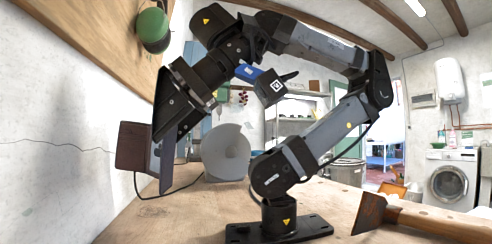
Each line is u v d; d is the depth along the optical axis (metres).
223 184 0.573
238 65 0.259
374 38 2.057
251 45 0.249
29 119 0.089
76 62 0.153
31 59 0.085
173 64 0.205
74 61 0.149
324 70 3.054
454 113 1.647
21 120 0.080
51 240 0.095
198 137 1.116
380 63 0.291
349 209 0.344
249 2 1.415
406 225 0.222
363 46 2.166
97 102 0.219
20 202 0.072
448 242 0.156
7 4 0.053
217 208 0.368
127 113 0.356
